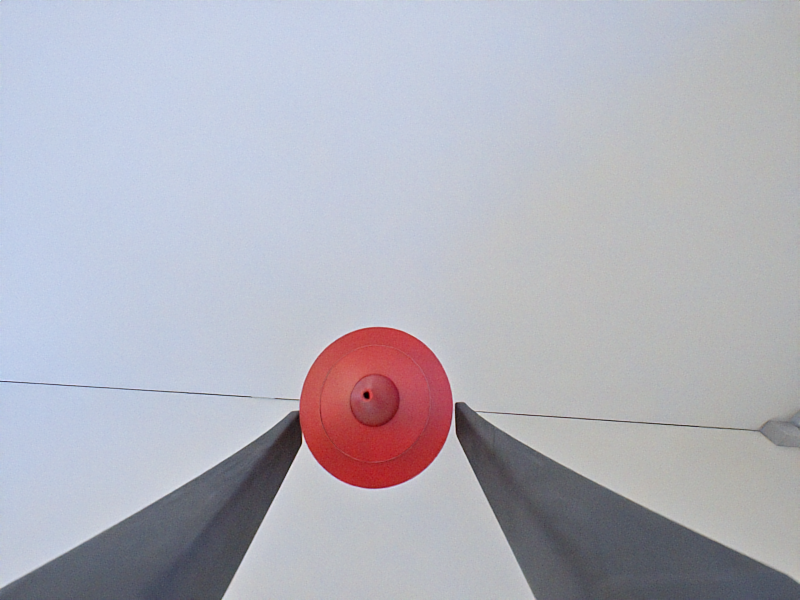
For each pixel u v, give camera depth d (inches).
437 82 11.07
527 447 2.80
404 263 14.55
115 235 14.56
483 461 3.00
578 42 10.35
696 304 14.87
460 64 10.78
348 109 11.60
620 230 13.32
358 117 11.71
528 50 10.51
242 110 11.79
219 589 2.05
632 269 14.16
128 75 11.42
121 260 15.19
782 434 17.60
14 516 13.07
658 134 11.53
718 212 12.78
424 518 13.60
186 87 11.51
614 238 13.50
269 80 11.28
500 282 14.79
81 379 19.44
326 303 15.84
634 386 17.57
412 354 3.82
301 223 13.84
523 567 2.17
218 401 19.05
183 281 15.61
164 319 16.84
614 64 10.59
